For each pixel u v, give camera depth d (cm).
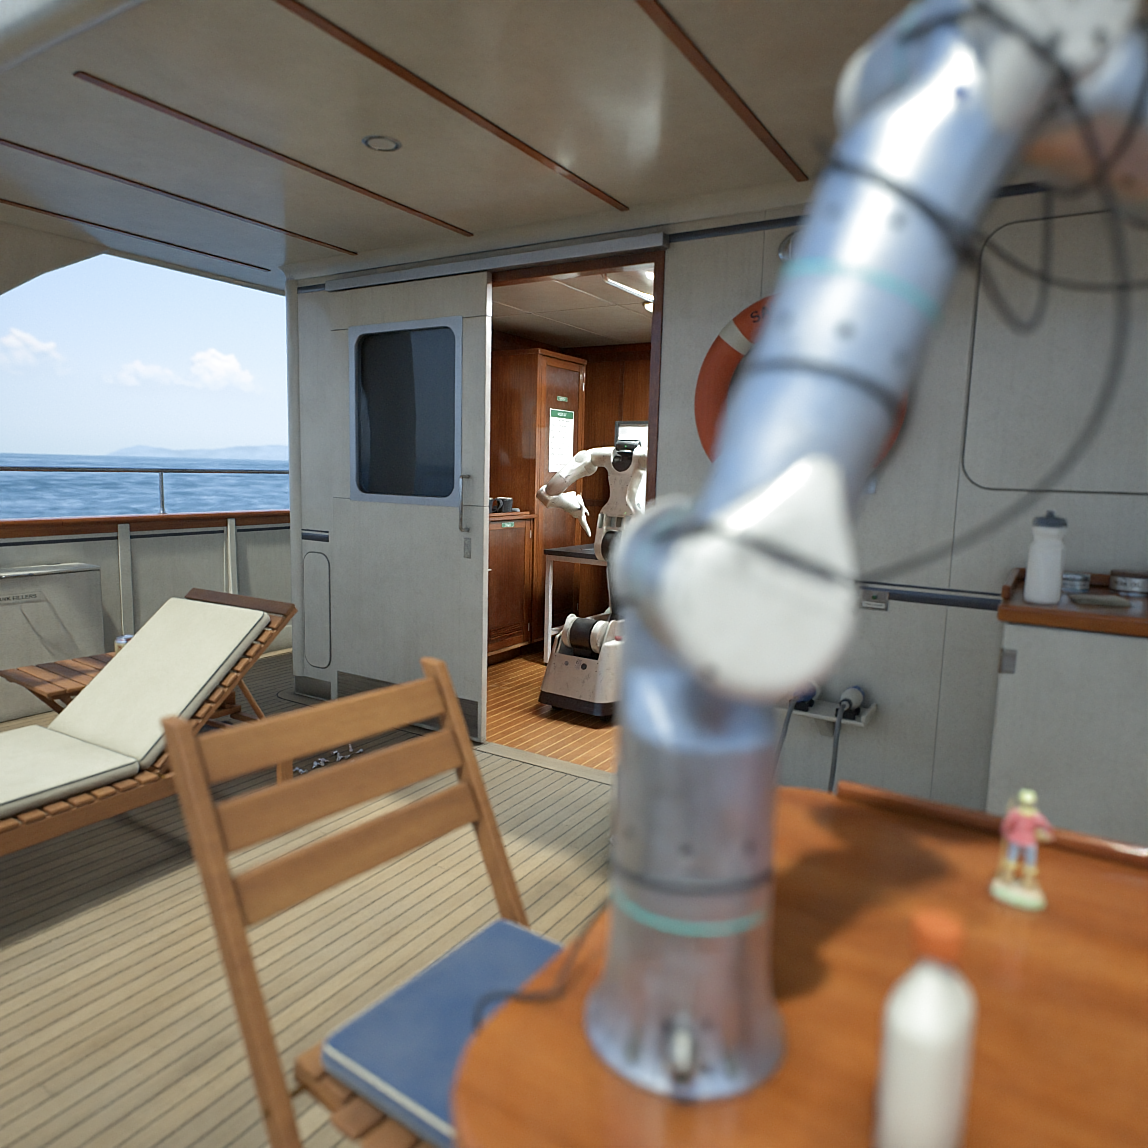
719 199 263.6
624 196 267.5
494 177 253.1
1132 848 92.9
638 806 57.9
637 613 57.4
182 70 188.6
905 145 46.8
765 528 46.5
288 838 250.8
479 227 306.7
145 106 208.5
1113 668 173.6
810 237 49.8
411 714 125.2
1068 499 222.2
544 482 494.5
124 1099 147.3
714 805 55.6
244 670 244.2
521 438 487.3
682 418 280.7
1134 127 55.5
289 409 385.7
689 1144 52.9
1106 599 186.5
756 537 46.5
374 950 194.4
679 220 273.6
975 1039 63.6
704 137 218.6
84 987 178.0
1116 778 175.2
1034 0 44.9
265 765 105.1
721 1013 57.6
